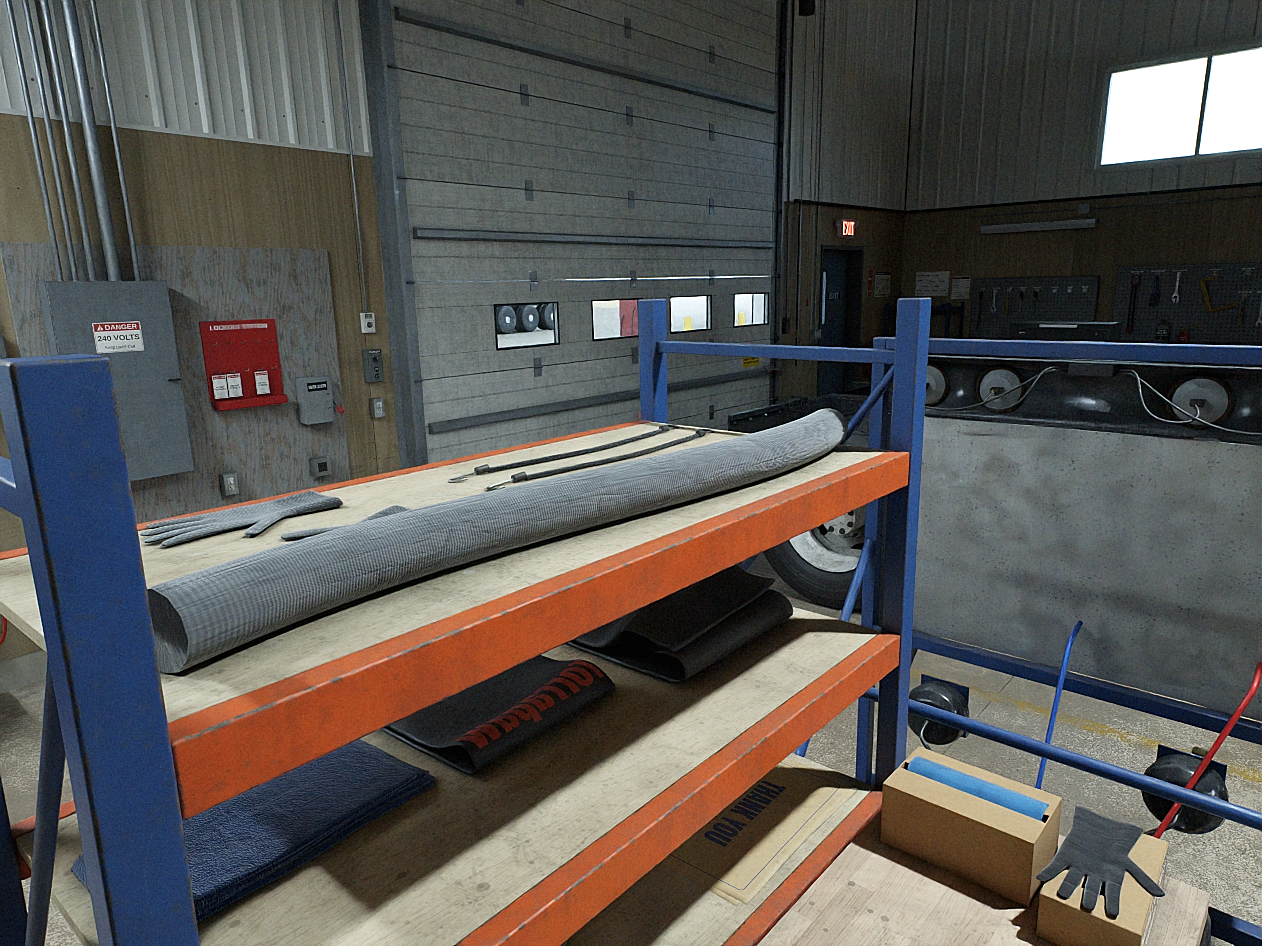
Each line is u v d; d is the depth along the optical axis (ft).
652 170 22.371
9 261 12.365
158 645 2.197
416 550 2.744
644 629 4.525
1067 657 7.100
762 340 27.504
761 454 4.006
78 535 1.667
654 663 4.622
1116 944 3.789
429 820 3.368
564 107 19.767
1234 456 6.404
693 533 3.305
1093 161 29.982
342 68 15.736
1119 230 29.847
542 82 19.176
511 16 18.297
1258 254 27.481
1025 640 7.682
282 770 2.071
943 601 8.129
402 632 2.430
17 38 11.968
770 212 26.866
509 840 3.236
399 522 2.754
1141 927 3.759
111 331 13.061
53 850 2.542
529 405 20.150
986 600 7.850
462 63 17.518
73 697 1.701
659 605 4.727
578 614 2.813
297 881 3.048
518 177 19.004
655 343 5.868
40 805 2.366
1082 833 4.343
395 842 3.243
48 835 2.468
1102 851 4.238
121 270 13.438
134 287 13.221
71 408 1.630
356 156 16.217
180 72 13.827
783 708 4.170
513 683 4.352
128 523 1.731
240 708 2.009
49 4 12.452
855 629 5.091
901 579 4.925
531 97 18.992
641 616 4.631
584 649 4.839
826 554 15.777
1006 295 32.545
